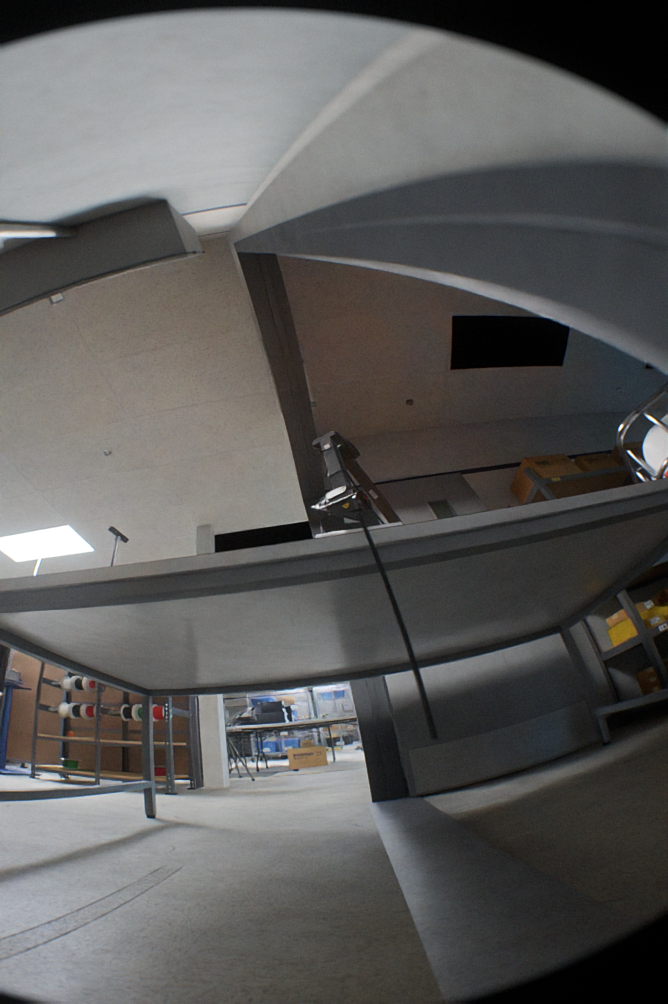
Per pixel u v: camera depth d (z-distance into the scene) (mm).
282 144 134
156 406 2751
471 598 834
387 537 582
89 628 820
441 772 1101
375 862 440
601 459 1877
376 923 178
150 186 213
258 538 4311
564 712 1122
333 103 62
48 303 1900
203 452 3192
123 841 668
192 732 2482
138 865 476
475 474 2544
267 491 3665
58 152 83
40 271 358
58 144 73
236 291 2000
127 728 2502
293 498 3777
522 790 714
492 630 1150
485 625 1073
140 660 1067
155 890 338
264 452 3238
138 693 1431
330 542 597
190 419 2886
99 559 4508
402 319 2186
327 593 717
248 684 1466
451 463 2677
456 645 1256
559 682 1239
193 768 2174
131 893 312
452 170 63
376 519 663
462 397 2776
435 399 2801
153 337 2248
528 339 2226
